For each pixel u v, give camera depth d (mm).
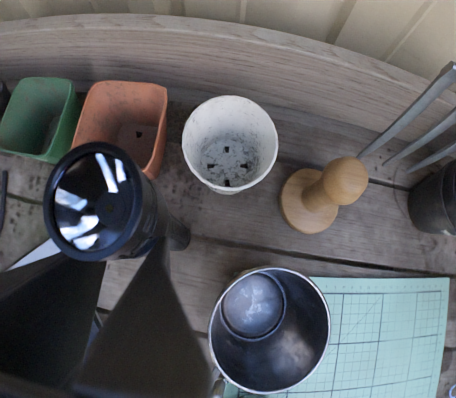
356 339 244
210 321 154
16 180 267
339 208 271
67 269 80
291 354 183
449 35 202
